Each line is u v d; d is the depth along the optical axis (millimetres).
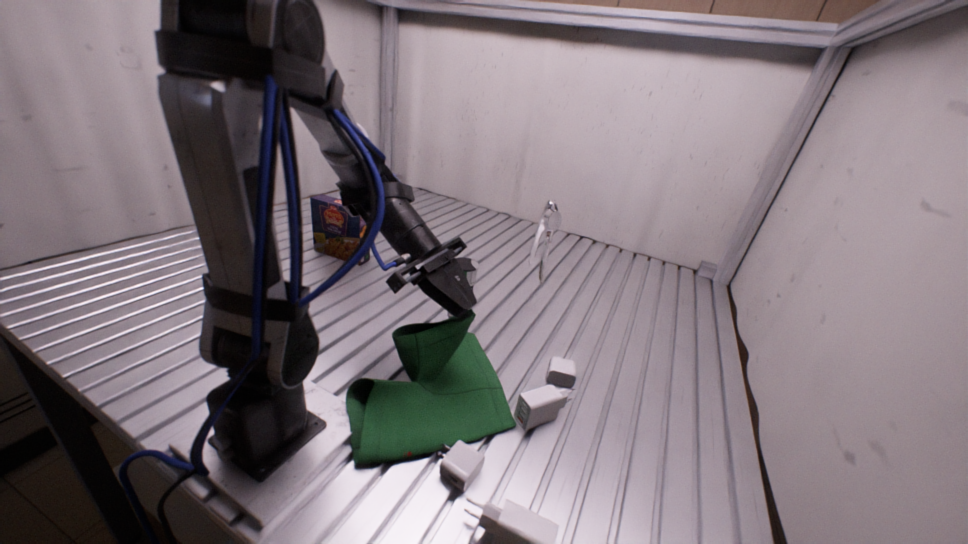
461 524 397
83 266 710
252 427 376
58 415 764
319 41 299
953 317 319
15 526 1002
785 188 880
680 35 928
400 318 706
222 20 263
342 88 374
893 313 386
